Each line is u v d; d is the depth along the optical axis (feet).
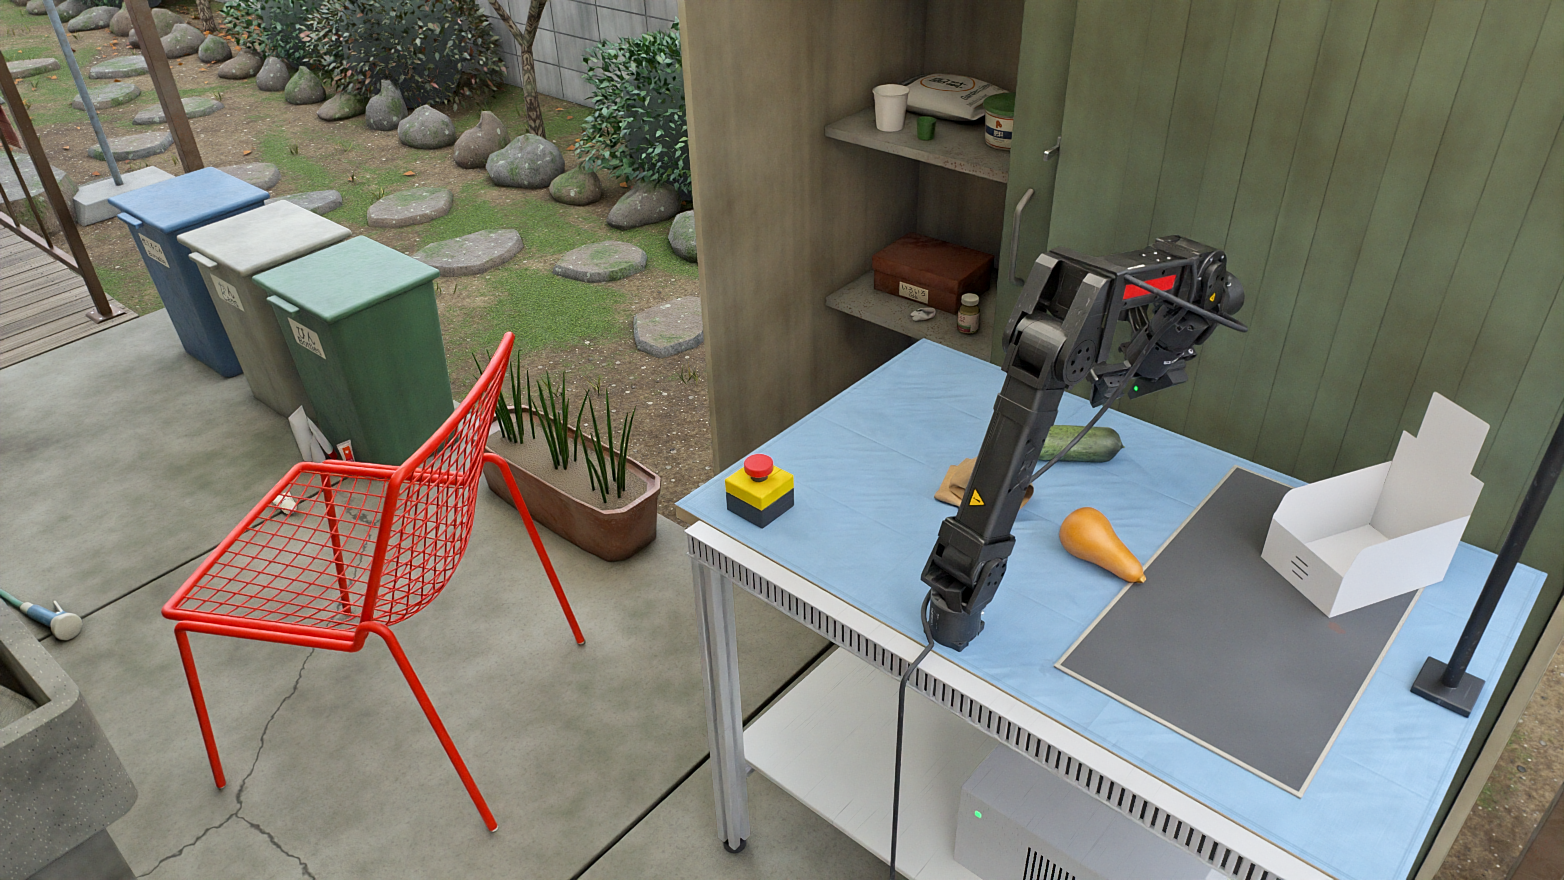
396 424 9.466
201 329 10.855
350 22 20.620
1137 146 5.092
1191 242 4.224
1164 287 4.054
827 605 4.499
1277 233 4.854
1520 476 4.655
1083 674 4.127
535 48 21.689
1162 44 4.802
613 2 19.666
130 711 7.545
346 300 8.727
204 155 19.785
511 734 7.290
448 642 8.003
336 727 7.380
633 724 7.332
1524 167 4.134
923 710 6.377
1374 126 4.408
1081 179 5.362
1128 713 3.983
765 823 6.675
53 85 23.572
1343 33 4.323
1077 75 5.129
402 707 7.508
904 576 4.615
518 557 8.756
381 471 7.237
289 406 10.255
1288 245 4.846
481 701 7.533
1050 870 5.062
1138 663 4.164
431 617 8.222
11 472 9.902
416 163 19.169
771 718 6.359
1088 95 5.139
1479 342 4.523
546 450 9.121
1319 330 4.936
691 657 7.816
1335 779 3.726
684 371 13.219
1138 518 4.884
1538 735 8.466
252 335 9.948
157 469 9.879
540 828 6.689
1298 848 3.515
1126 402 5.786
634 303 14.683
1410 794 3.669
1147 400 5.696
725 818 6.398
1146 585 4.513
